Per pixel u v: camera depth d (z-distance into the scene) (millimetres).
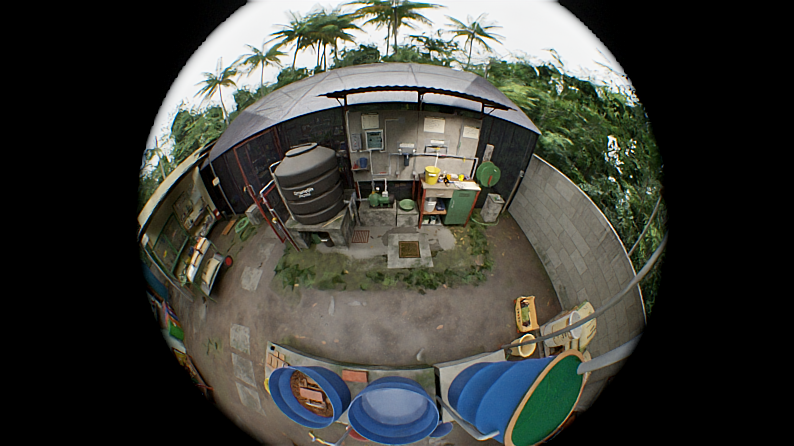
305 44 5876
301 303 1500
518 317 1309
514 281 1767
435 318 1496
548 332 886
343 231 2017
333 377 656
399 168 2310
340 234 1947
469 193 2115
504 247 2268
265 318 1186
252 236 2245
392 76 2178
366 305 1604
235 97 7884
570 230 1352
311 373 528
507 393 206
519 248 2232
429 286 1810
